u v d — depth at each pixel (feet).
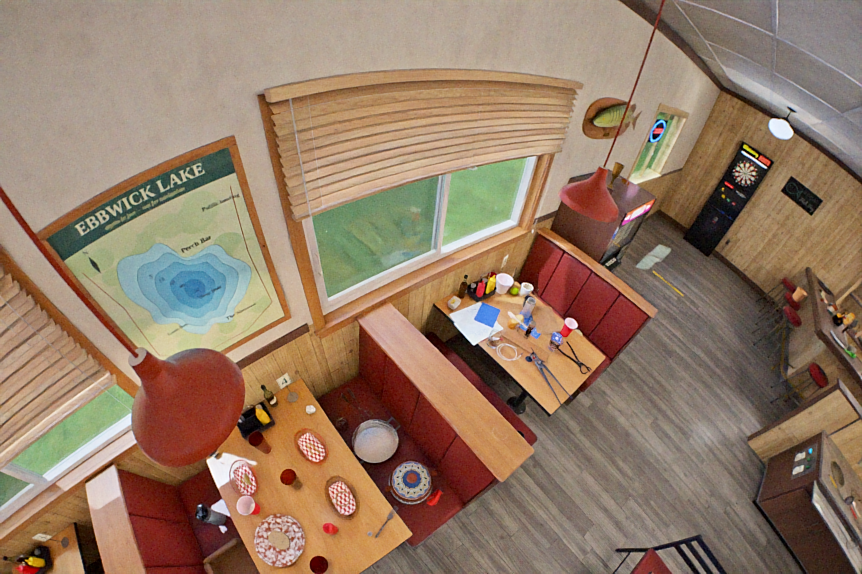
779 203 9.340
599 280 7.026
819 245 8.231
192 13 1.398
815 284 8.305
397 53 2.661
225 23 1.614
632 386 9.013
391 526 4.733
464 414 4.803
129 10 1.092
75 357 2.670
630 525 6.710
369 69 2.680
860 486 3.772
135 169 2.104
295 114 2.578
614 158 7.480
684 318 10.930
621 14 3.254
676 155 11.047
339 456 5.344
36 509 3.443
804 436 5.651
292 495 4.957
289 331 5.115
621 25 3.490
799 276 9.994
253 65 2.055
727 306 11.722
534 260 8.386
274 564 4.281
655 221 15.791
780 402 8.610
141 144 1.983
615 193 6.563
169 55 1.568
